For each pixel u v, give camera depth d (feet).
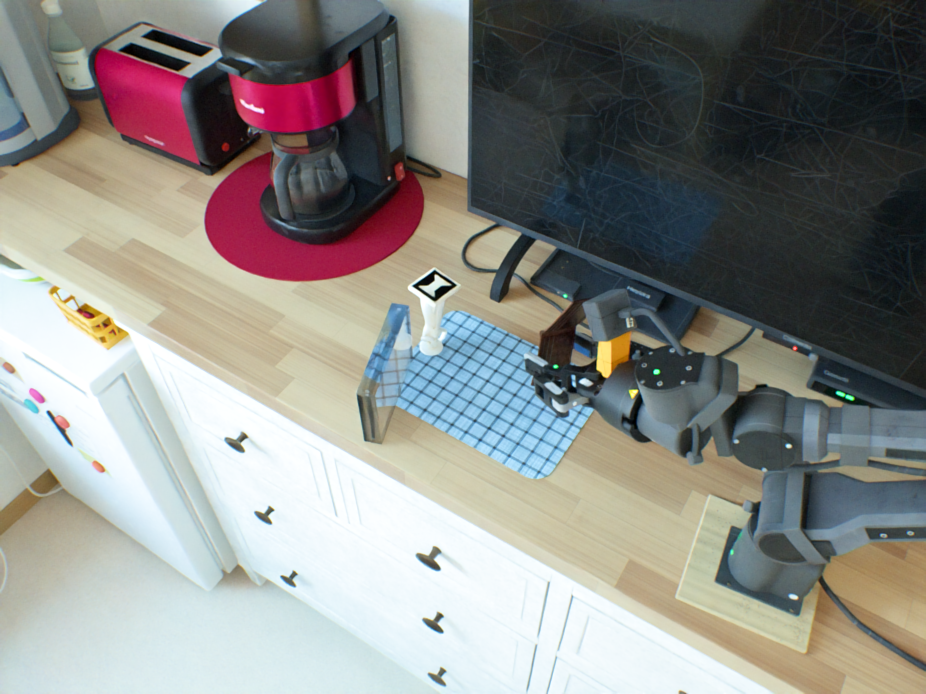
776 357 3.639
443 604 4.119
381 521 3.827
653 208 3.349
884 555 2.981
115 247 4.163
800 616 2.797
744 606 2.824
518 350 3.668
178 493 5.235
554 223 3.724
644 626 2.996
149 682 5.802
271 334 3.747
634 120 3.119
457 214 4.326
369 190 4.265
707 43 2.750
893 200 2.745
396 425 3.396
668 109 3.004
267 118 3.555
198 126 4.239
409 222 4.271
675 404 2.297
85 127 4.913
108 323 4.420
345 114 3.677
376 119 3.955
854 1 2.402
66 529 6.636
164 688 5.773
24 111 4.499
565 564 2.990
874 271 2.965
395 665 5.887
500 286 3.810
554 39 3.078
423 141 4.556
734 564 2.858
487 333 3.739
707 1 2.654
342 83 3.561
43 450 6.083
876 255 2.918
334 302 3.885
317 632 6.055
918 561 2.963
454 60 4.046
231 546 5.858
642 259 3.569
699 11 2.691
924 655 2.727
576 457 3.285
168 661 5.905
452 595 3.954
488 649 4.196
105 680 5.809
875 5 2.377
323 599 5.395
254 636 6.034
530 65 3.219
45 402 4.955
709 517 3.063
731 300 3.439
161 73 4.195
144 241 4.193
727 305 3.470
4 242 4.197
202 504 5.529
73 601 6.215
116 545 6.539
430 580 4.000
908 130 2.563
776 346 3.684
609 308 2.554
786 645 2.749
